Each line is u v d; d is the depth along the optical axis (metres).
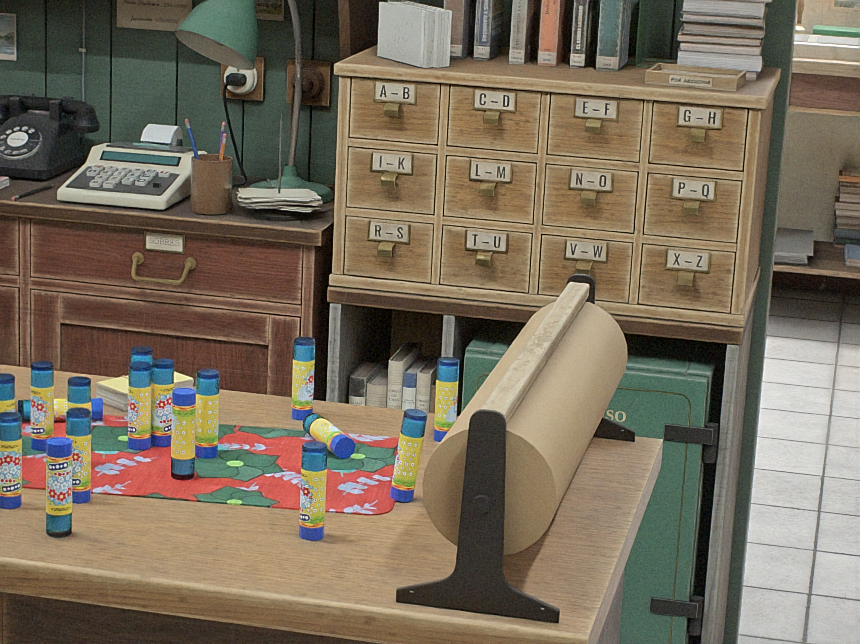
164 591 1.937
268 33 3.954
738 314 3.471
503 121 3.479
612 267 3.498
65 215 3.670
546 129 3.466
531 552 2.052
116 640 1.992
